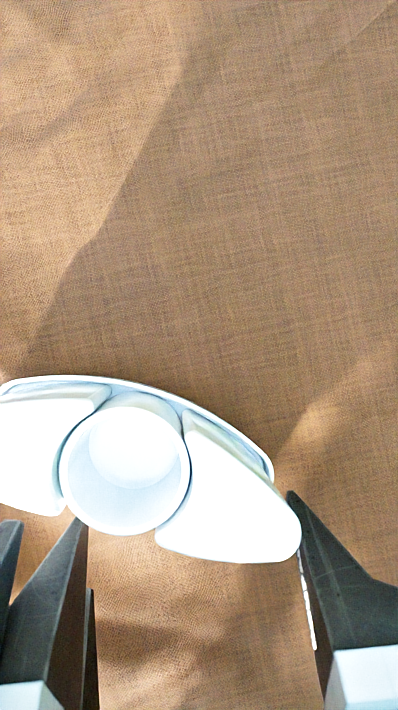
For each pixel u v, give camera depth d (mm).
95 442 226
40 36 230
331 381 243
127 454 228
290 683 246
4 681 131
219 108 236
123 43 232
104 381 219
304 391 242
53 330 234
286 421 242
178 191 236
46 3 230
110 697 240
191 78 235
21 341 233
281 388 241
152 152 234
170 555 240
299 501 179
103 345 235
